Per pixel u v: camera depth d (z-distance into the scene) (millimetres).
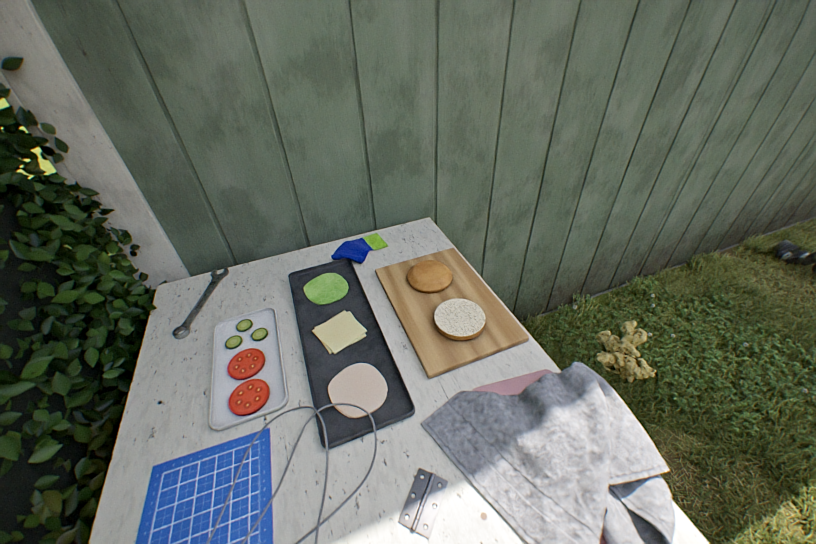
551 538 433
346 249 944
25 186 596
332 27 720
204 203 831
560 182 1232
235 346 701
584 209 1368
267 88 743
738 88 1288
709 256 1932
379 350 685
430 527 461
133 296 763
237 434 571
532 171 1154
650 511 439
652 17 983
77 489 574
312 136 832
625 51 1015
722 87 1254
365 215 1016
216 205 843
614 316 1667
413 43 794
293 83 753
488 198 1152
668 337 1572
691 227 1767
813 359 1459
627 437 494
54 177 655
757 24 1141
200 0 625
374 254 933
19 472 486
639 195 1448
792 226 2232
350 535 460
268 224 921
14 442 467
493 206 1181
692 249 1915
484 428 539
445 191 1071
